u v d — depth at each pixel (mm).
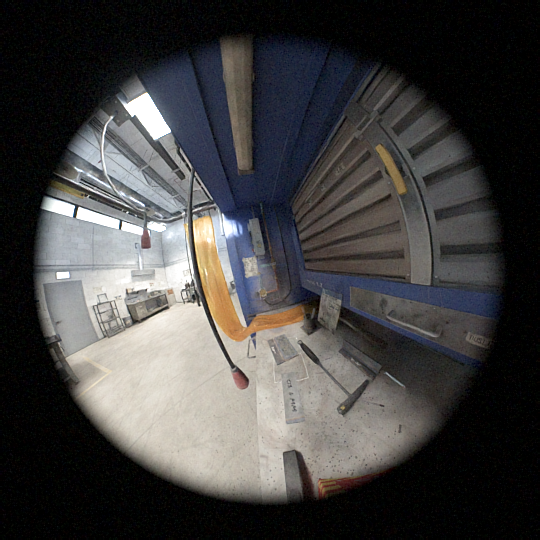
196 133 139
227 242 702
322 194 350
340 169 217
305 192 456
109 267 1402
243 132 163
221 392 589
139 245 2707
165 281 4323
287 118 150
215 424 278
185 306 3823
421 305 87
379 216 168
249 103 86
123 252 2001
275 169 392
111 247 1483
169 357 951
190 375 734
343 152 179
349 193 237
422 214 71
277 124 171
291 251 778
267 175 427
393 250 158
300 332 444
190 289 4121
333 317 384
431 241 74
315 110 115
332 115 111
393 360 134
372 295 217
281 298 778
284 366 273
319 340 356
